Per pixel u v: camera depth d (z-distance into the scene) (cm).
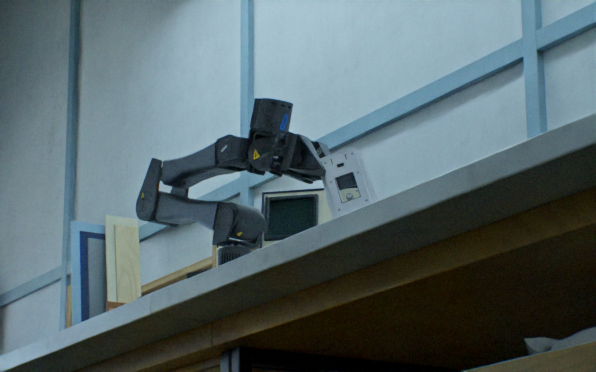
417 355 310.7
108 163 522.4
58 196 555.0
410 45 379.7
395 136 379.7
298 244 253.1
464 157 354.9
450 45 365.6
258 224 290.7
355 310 268.7
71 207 541.1
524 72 337.6
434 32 371.9
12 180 595.5
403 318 275.5
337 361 310.7
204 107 468.4
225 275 272.5
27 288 562.3
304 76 420.8
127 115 514.8
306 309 273.1
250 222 289.5
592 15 321.6
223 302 285.7
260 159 286.2
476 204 223.1
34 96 588.3
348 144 397.2
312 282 270.5
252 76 444.5
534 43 336.1
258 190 433.4
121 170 512.7
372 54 393.6
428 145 367.4
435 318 275.7
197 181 306.7
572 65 327.6
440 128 364.3
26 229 576.4
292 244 254.7
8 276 584.9
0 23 630.9
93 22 549.9
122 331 311.1
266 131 291.5
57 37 576.8
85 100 546.4
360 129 389.9
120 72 524.3
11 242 587.3
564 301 262.5
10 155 601.0
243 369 299.0
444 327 283.5
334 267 259.8
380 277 255.1
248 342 296.4
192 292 282.1
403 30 383.2
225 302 285.7
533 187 215.0
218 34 467.3
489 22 354.1
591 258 233.4
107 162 523.2
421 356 311.8
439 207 224.6
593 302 263.3
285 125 287.7
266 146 285.4
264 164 285.9
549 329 285.6
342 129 397.1
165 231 479.0
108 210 517.0
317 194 339.1
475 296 258.4
